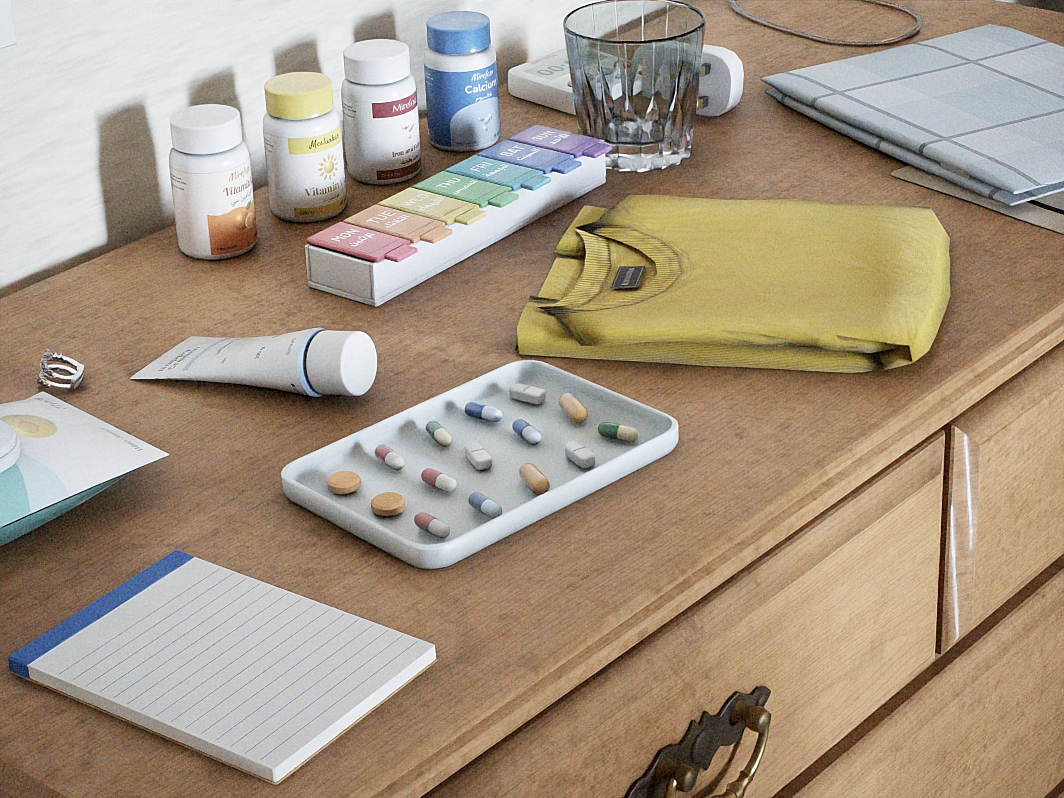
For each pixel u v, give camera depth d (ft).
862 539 3.901
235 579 3.398
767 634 3.740
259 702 3.112
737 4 5.822
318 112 4.577
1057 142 4.727
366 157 4.798
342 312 4.274
